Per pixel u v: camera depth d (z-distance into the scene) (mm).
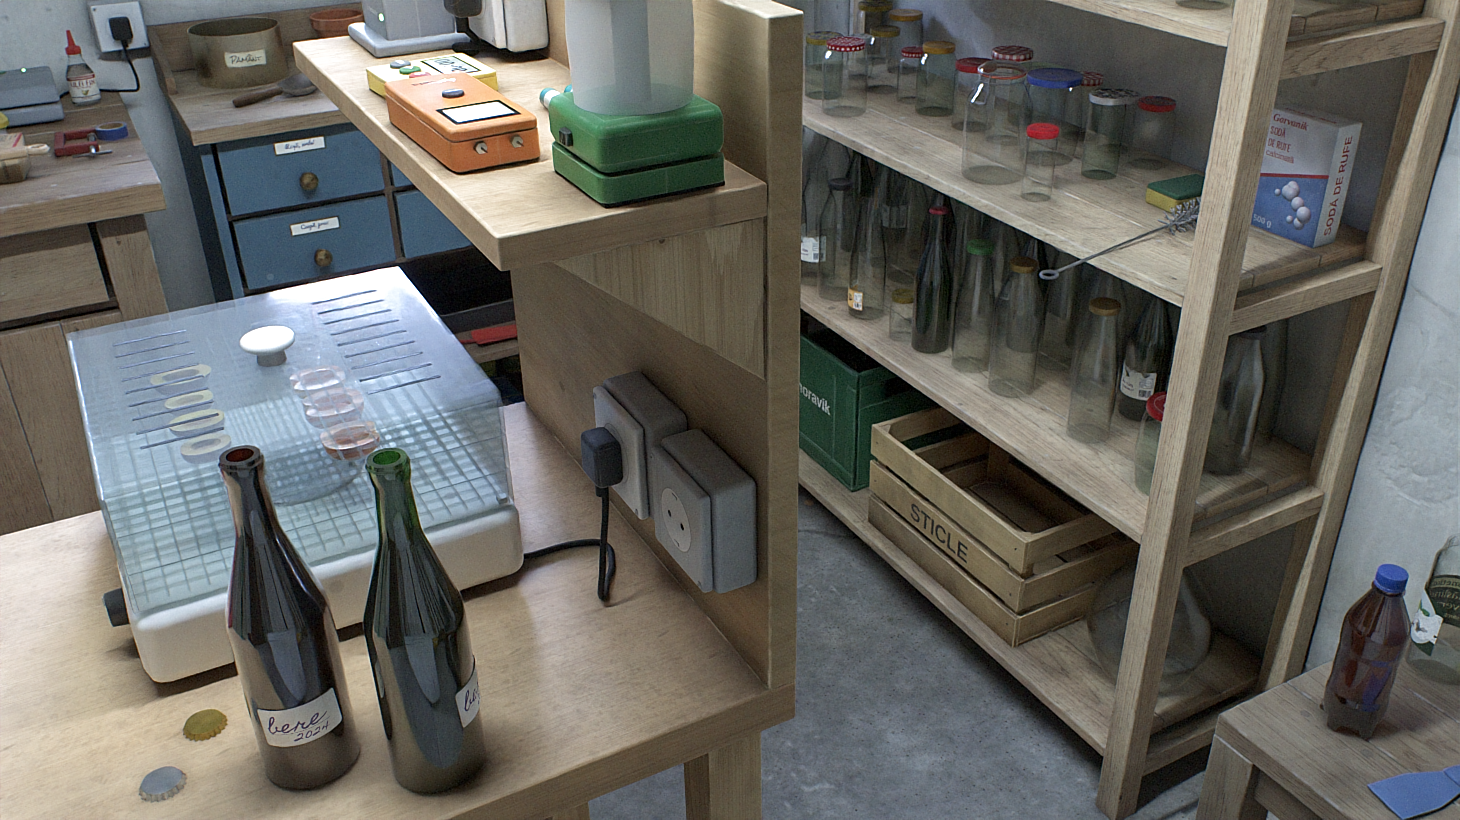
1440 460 1744
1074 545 2108
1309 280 1650
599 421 1039
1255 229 1758
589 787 930
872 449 2397
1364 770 1359
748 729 988
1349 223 1776
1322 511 1879
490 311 2749
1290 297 1617
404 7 1061
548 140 860
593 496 1224
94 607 1083
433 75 900
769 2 762
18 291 2000
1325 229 1685
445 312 2828
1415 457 1778
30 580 1118
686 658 1016
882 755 2102
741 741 1021
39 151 1935
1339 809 1314
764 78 751
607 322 1095
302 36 2594
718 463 920
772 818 1987
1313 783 1344
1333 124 1621
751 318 822
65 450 2141
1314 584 1949
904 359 2214
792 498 904
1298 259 1661
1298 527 1927
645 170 744
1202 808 1501
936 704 2207
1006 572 2107
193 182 2484
